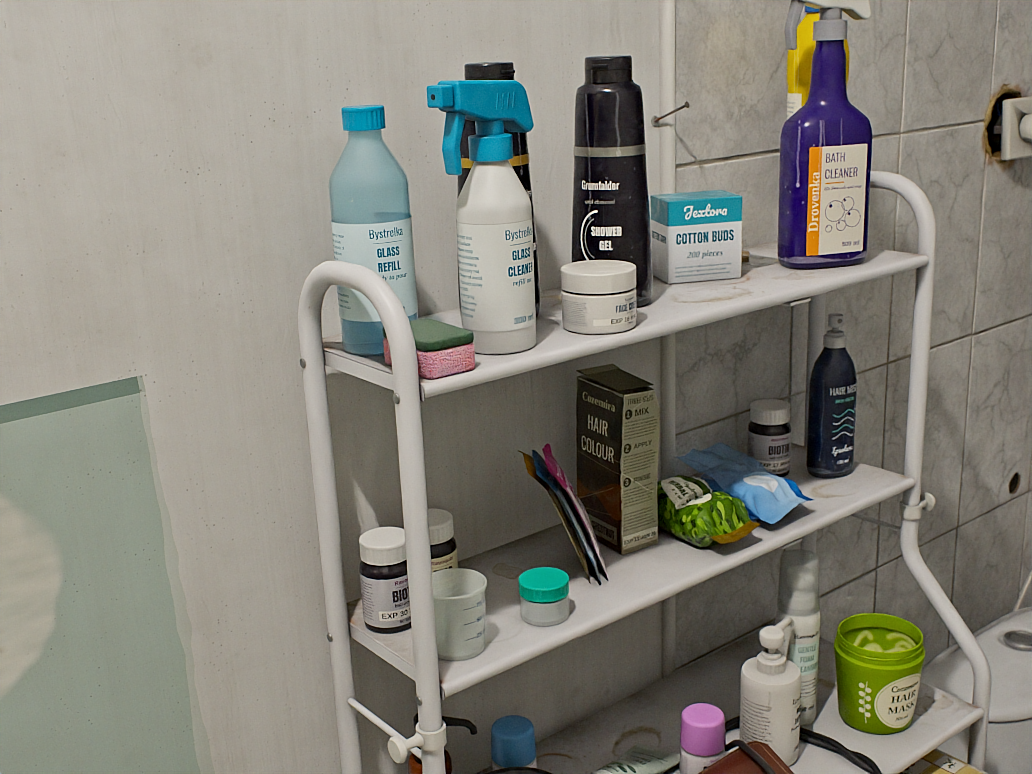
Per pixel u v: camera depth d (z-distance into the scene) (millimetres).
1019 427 1857
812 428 1330
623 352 1282
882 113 1467
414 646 934
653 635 1415
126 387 938
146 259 928
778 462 1340
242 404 1007
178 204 935
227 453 1007
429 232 1090
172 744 1032
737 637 1508
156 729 1019
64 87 862
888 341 1583
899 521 1692
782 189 1209
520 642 1014
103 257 906
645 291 1078
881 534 1669
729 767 1151
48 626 939
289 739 1111
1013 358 1800
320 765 1140
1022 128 1631
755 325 1398
